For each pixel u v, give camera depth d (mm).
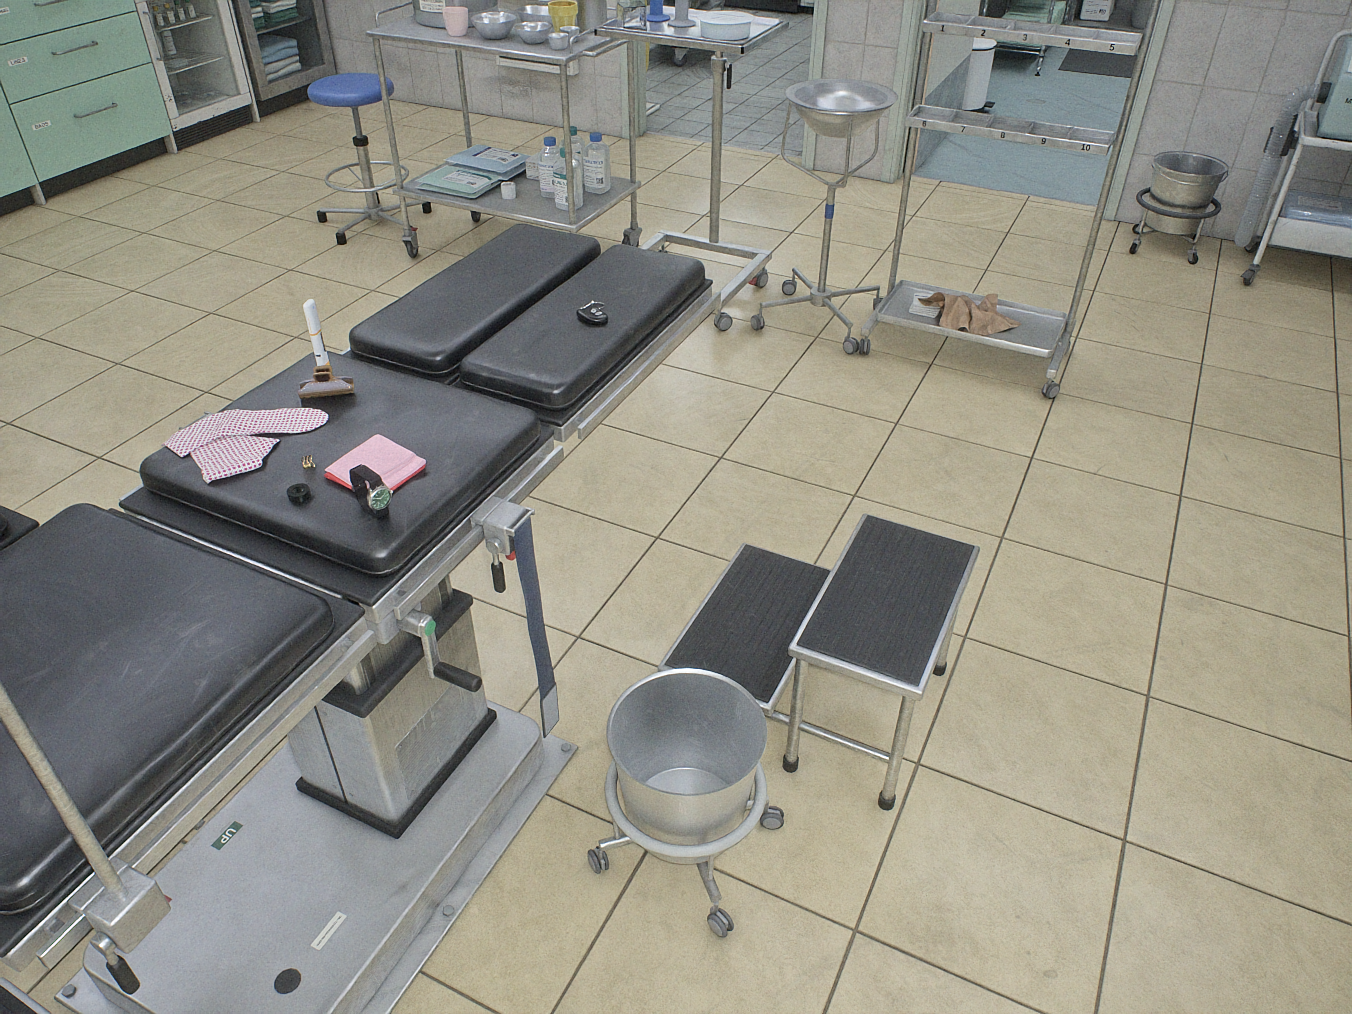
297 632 1271
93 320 3726
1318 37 3786
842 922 1860
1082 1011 1730
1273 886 1916
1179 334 3644
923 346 3571
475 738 2040
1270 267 4094
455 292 2018
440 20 3605
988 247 4243
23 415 3221
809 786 2097
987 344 3309
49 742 1125
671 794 1652
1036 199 4671
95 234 4351
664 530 2761
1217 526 2774
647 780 1974
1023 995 1752
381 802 1836
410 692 1788
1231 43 3920
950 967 1792
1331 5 3716
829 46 4615
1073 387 3354
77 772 1094
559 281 2106
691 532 2753
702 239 3974
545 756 2143
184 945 1713
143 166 5016
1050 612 2507
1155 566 2643
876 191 4747
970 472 2973
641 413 3225
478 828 1926
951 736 2201
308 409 1668
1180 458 3030
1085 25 6833
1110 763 2143
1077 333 3657
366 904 1774
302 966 1685
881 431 3145
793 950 1817
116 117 4795
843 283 3970
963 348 3560
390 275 4026
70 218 4492
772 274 4034
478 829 1927
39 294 3896
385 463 1527
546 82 5379
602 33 3247
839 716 2245
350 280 3990
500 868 1947
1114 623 2476
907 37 4431
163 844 1109
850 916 1869
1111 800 2070
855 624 1935
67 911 1048
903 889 1912
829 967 1792
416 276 4018
